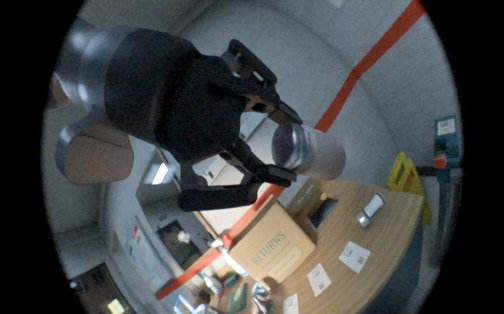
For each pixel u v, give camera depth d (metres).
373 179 0.611
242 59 0.098
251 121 0.690
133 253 0.762
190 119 0.073
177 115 0.069
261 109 0.122
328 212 0.630
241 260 0.363
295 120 0.118
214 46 0.763
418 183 0.247
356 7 0.277
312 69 0.686
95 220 0.884
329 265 0.251
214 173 0.699
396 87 0.363
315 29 0.657
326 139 0.113
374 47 0.361
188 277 0.715
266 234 0.370
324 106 0.672
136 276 1.137
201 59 0.078
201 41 0.779
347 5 0.313
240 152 0.082
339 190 0.460
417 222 0.075
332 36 0.588
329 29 0.562
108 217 0.878
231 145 0.079
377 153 0.614
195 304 0.420
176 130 0.068
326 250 0.305
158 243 0.752
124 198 0.818
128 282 0.848
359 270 0.156
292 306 0.225
